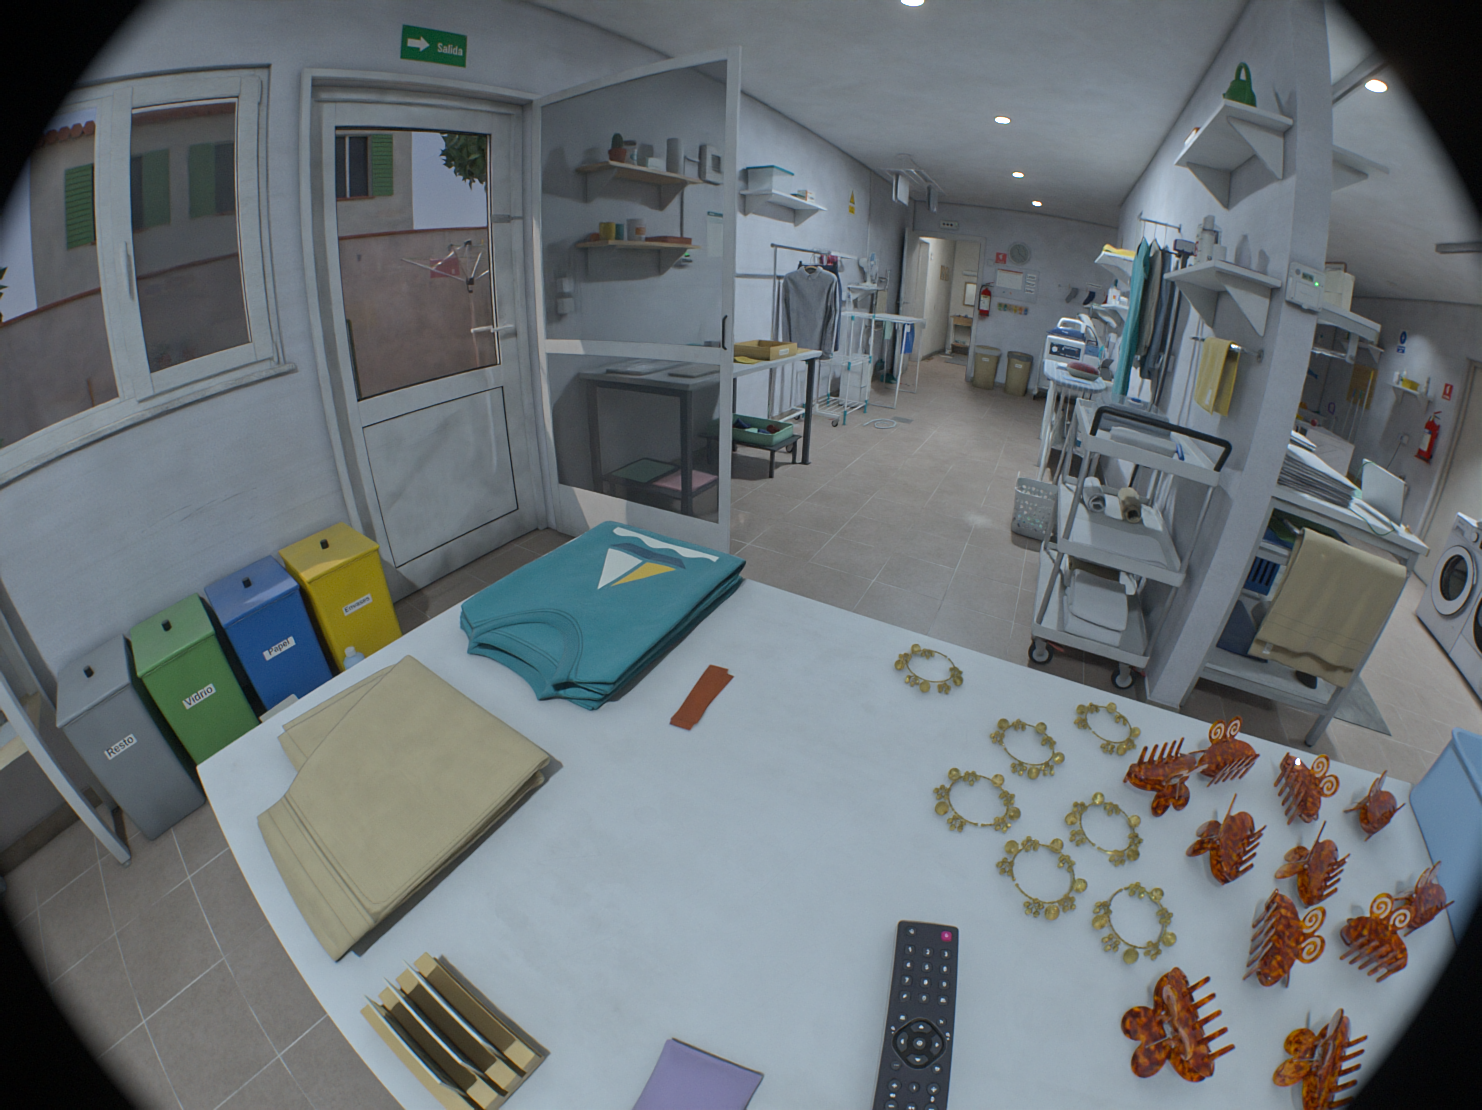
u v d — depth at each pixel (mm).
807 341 4203
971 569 2544
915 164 4604
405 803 424
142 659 944
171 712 998
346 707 527
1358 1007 182
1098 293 5950
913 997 306
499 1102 232
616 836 453
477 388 2238
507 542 2648
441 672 630
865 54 2168
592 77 1988
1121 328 3892
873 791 505
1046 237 6052
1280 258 927
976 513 3151
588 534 882
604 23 1833
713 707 608
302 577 1381
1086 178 3710
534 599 724
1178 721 558
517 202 2032
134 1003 515
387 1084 226
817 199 4267
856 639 725
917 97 2721
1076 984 308
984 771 520
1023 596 2333
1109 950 324
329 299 1517
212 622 1338
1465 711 1227
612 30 1920
